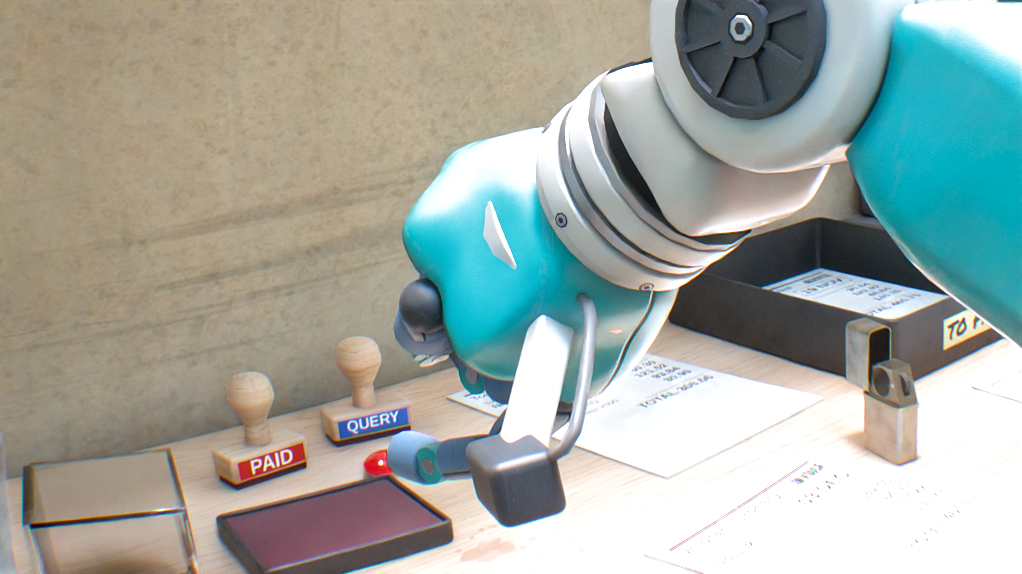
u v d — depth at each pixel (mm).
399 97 920
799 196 348
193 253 823
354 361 800
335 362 888
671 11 316
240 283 844
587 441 785
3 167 742
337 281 890
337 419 794
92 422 775
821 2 285
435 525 651
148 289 803
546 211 354
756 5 294
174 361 813
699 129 309
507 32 976
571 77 1013
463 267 364
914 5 280
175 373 813
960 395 796
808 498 673
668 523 664
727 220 328
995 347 874
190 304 821
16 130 748
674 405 834
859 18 280
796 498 675
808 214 1186
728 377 877
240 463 728
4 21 743
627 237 338
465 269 363
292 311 868
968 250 264
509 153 372
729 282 946
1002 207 259
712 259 348
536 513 305
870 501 659
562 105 1008
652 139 324
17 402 743
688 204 318
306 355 874
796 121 290
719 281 955
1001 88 260
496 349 357
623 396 858
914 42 275
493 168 370
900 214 276
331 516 667
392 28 915
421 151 931
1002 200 259
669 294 370
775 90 293
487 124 966
